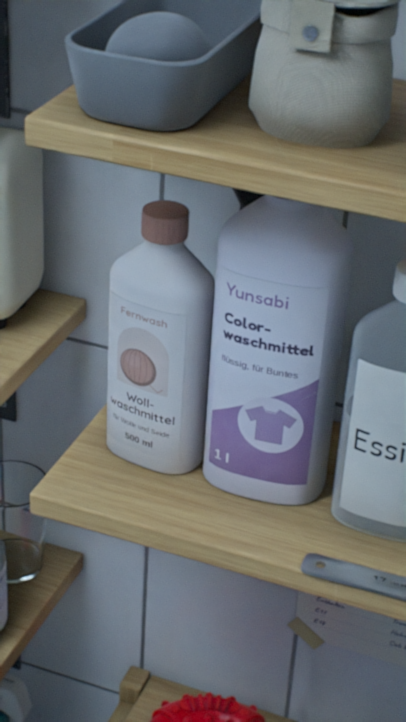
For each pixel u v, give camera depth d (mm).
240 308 958
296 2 809
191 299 977
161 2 977
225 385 995
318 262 924
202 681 1342
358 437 970
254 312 954
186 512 1018
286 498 1027
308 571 963
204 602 1291
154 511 1017
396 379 934
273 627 1274
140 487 1042
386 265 1055
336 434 1119
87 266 1157
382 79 840
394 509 986
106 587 1328
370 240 1049
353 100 836
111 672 1382
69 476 1049
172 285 976
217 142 855
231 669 1320
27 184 1067
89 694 1411
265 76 850
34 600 1252
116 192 1112
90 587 1336
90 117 880
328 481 1062
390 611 956
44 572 1287
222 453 1025
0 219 1048
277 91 846
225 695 1339
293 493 1024
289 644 1277
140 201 1107
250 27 910
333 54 825
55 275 1173
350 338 1097
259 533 1001
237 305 958
